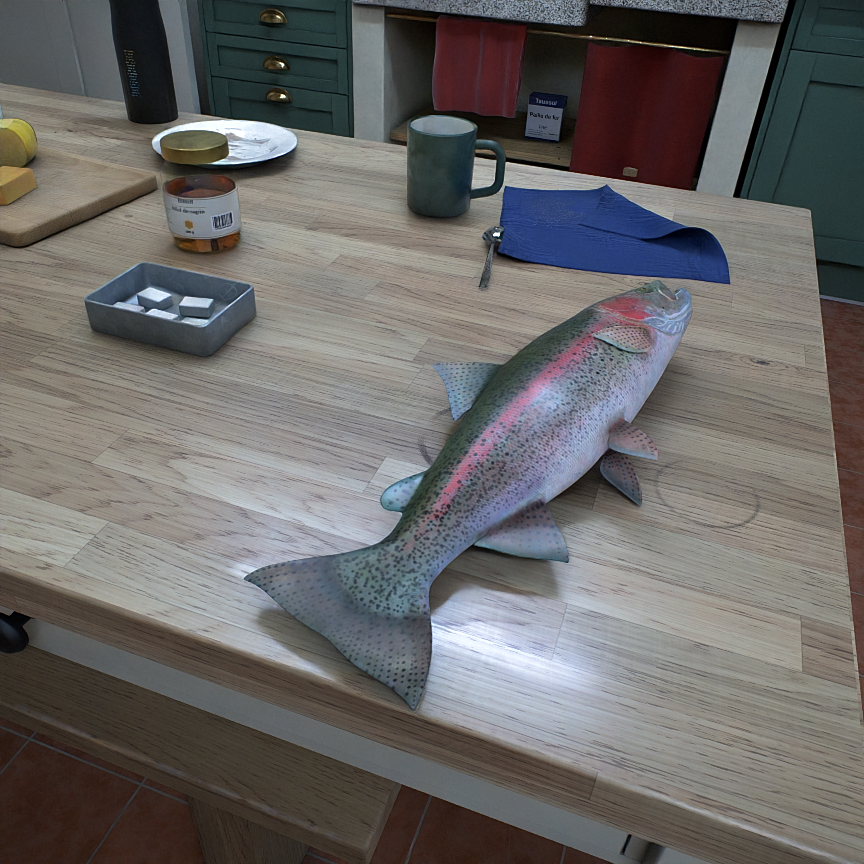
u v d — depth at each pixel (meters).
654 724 0.387
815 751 0.379
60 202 0.846
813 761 0.375
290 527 0.487
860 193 2.237
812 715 0.395
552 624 0.434
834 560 0.484
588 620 0.438
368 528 0.489
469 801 0.493
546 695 0.398
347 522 0.493
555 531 0.465
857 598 1.472
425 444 0.560
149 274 0.717
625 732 0.383
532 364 0.545
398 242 0.843
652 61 2.265
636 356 0.557
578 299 0.753
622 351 0.555
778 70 2.130
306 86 2.625
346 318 0.703
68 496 0.501
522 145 2.588
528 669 0.410
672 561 0.477
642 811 0.366
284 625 0.426
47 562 0.455
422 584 0.427
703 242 0.853
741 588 0.462
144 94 1.118
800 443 0.580
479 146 0.874
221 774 0.681
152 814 1.093
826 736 0.386
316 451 0.548
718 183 2.324
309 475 0.527
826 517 0.516
